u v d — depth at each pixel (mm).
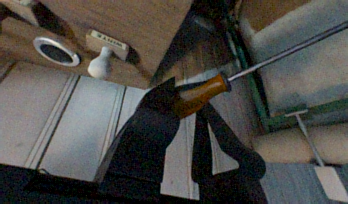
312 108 279
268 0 475
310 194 589
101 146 280
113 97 340
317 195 622
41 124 248
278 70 415
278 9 434
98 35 183
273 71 430
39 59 243
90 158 262
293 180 572
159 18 173
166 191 305
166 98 71
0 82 245
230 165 436
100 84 338
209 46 746
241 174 69
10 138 221
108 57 188
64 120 268
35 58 241
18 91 252
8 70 257
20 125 234
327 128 252
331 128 247
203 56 663
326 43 315
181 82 495
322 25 329
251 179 71
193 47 653
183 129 405
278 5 436
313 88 325
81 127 277
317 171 242
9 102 240
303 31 358
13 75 259
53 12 166
